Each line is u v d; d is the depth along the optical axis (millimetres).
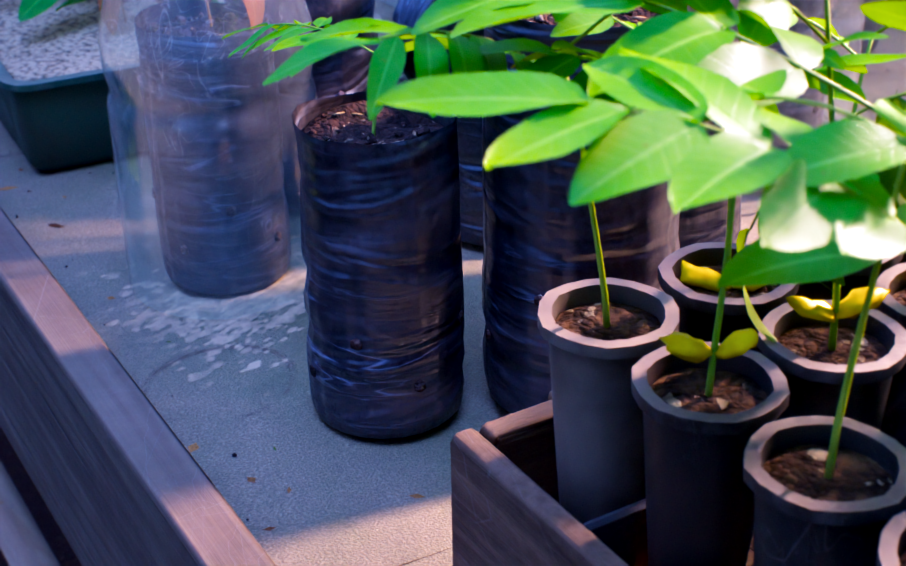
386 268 608
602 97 370
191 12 763
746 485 419
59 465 705
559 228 605
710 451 408
